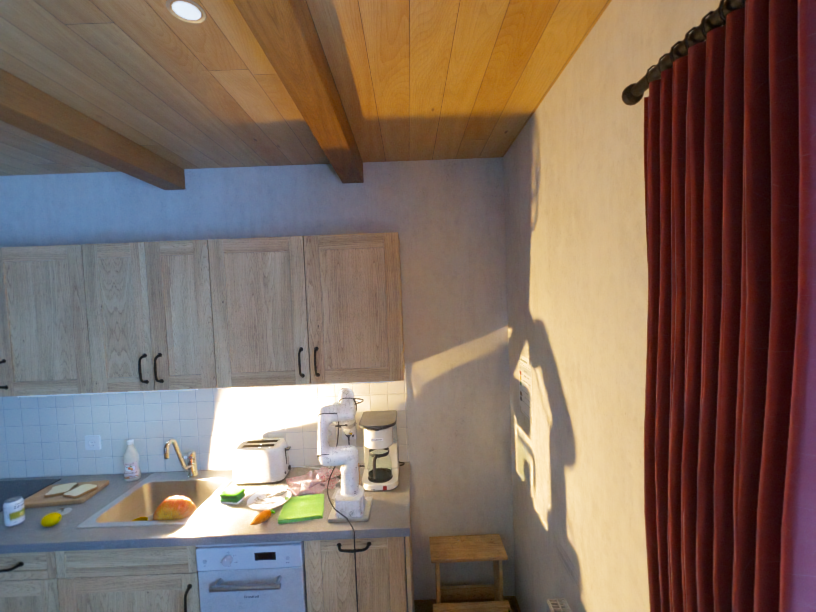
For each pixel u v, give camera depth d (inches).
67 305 71.30
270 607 63.23
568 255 51.53
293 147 73.31
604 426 43.61
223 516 66.94
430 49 45.38
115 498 74.63
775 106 18.55
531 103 59.58
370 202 83.53
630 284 37.40
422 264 84.22
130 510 75.64
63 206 83.10
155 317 71.20
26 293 71.14
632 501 38.54
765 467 19.63
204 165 81.13
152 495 80.73
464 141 73.64
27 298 71.19
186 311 71.51
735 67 20.88
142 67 46.68
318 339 71.61
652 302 28.81
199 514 67.58
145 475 84.11
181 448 85.37
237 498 70.88
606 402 42.94
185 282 71.26
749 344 20.52
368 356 72.14
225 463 85.59
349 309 71.71
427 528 86.94
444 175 83.38
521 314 74.25
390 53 45.84
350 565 63.81
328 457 64.77
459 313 84.77
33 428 84.92
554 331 57.60
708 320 23.30
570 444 53.33
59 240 83.42
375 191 83.43
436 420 85.83
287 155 77.29
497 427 86.00
